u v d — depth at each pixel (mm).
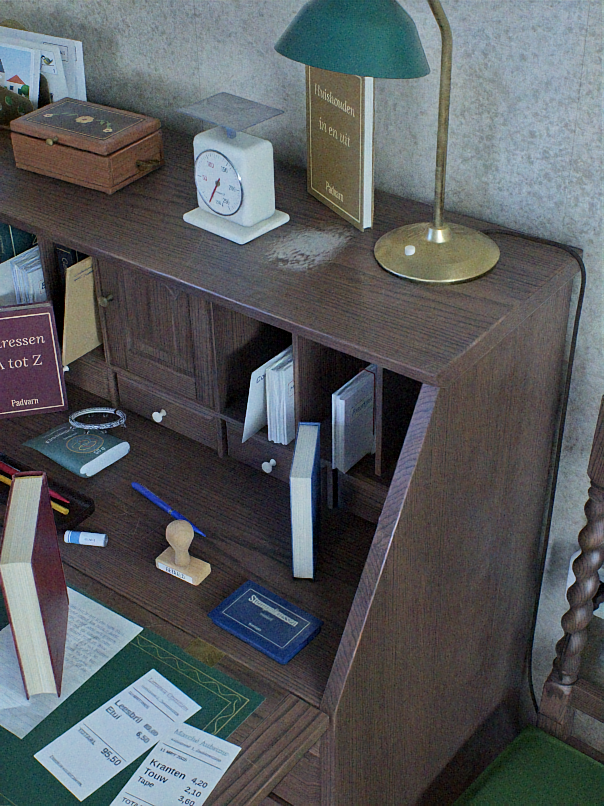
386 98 1362
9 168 1472
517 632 1567
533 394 1313
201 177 1306
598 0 1153
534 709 1713
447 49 1128
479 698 1528
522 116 1265
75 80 1556
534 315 1236
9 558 1091
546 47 1210
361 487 1369
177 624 1268
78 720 1162
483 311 1162
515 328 1205
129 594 1307
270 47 1432
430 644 1313
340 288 1205
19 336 1523
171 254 1274
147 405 1555
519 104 1260
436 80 1309
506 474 1329
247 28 1440
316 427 1311
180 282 1228
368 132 1247
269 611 1261
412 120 1355
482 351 1136
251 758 1121
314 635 1242
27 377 1560
